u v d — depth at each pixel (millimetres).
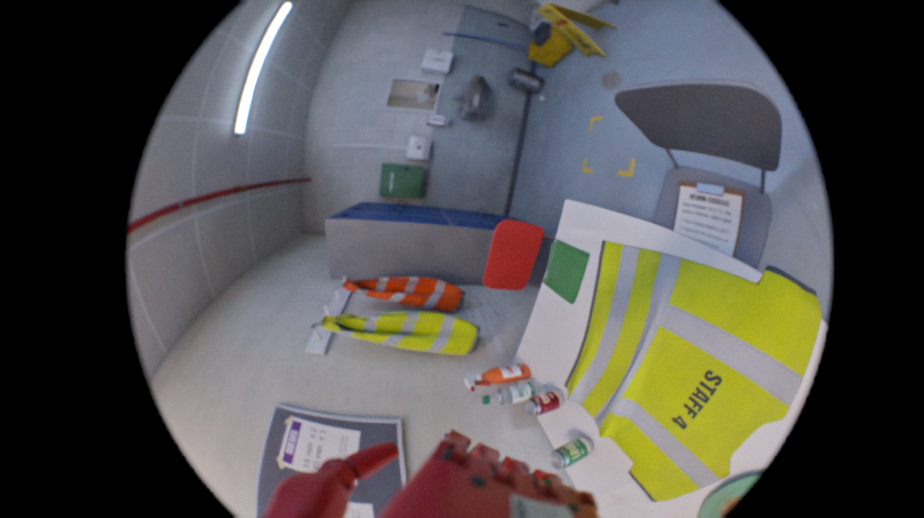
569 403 480
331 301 996
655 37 420
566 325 554
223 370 316
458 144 2105
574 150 1436
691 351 208
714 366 156
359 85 1478
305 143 1550
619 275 394
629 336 348
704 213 336
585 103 1229
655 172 798
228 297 658
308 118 1434
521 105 2064
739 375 103
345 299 1050
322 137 1602
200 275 450
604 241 441
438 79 1706
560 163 1623
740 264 141
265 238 1218
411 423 533
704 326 194
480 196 2432
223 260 686
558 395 502
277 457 205
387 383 662
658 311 282
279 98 839
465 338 869
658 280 295
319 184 1809
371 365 719
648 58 566
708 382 156
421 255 1365
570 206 564
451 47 1536
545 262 1683
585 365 440
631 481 197
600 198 1220
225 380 291
